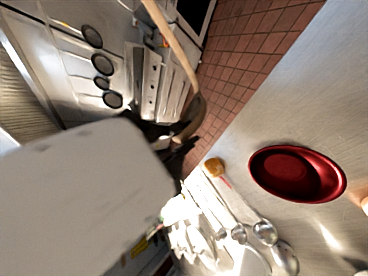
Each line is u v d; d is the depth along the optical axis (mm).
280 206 266
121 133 66
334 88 176
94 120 1585
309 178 211
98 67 1191
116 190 55
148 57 926
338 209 191
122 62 1306
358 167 168
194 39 1056
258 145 287
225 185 402
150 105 1307
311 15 601
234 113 1085
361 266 177
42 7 774
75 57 1049
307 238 231
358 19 149
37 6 762
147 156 73
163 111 1473
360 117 161
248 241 355
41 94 1012
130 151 66
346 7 155
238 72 989
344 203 184
